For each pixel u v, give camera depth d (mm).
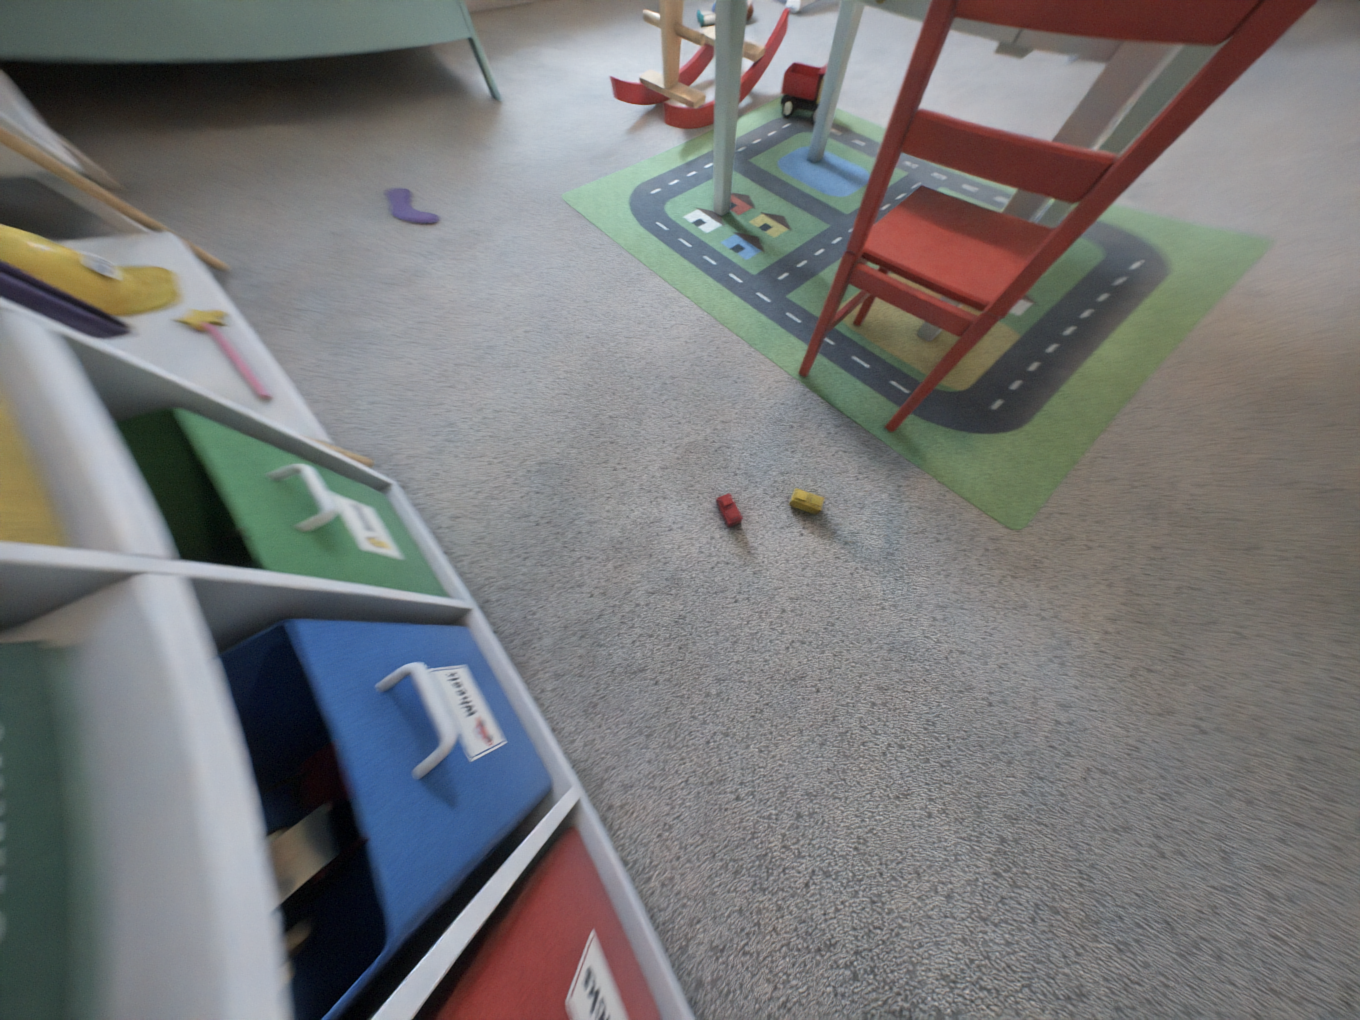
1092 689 576
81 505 298
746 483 731
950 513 708
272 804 486
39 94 1226
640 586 630
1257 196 1169
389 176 1209
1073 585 648
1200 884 493
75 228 999
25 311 391
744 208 1202
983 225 647
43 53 1041
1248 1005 459
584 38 1765
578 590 625
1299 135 1292
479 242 1086
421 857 298
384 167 1229
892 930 456
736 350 911
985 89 1565
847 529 688
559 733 531
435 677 436
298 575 390
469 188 1208
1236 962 470
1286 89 1418
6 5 1005
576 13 1877
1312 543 694
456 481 721
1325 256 1039
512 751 459
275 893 381
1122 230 1120
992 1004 441
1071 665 590
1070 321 955
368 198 1150
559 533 674
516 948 318
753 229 1149
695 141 1395
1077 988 450
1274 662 606
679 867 472
